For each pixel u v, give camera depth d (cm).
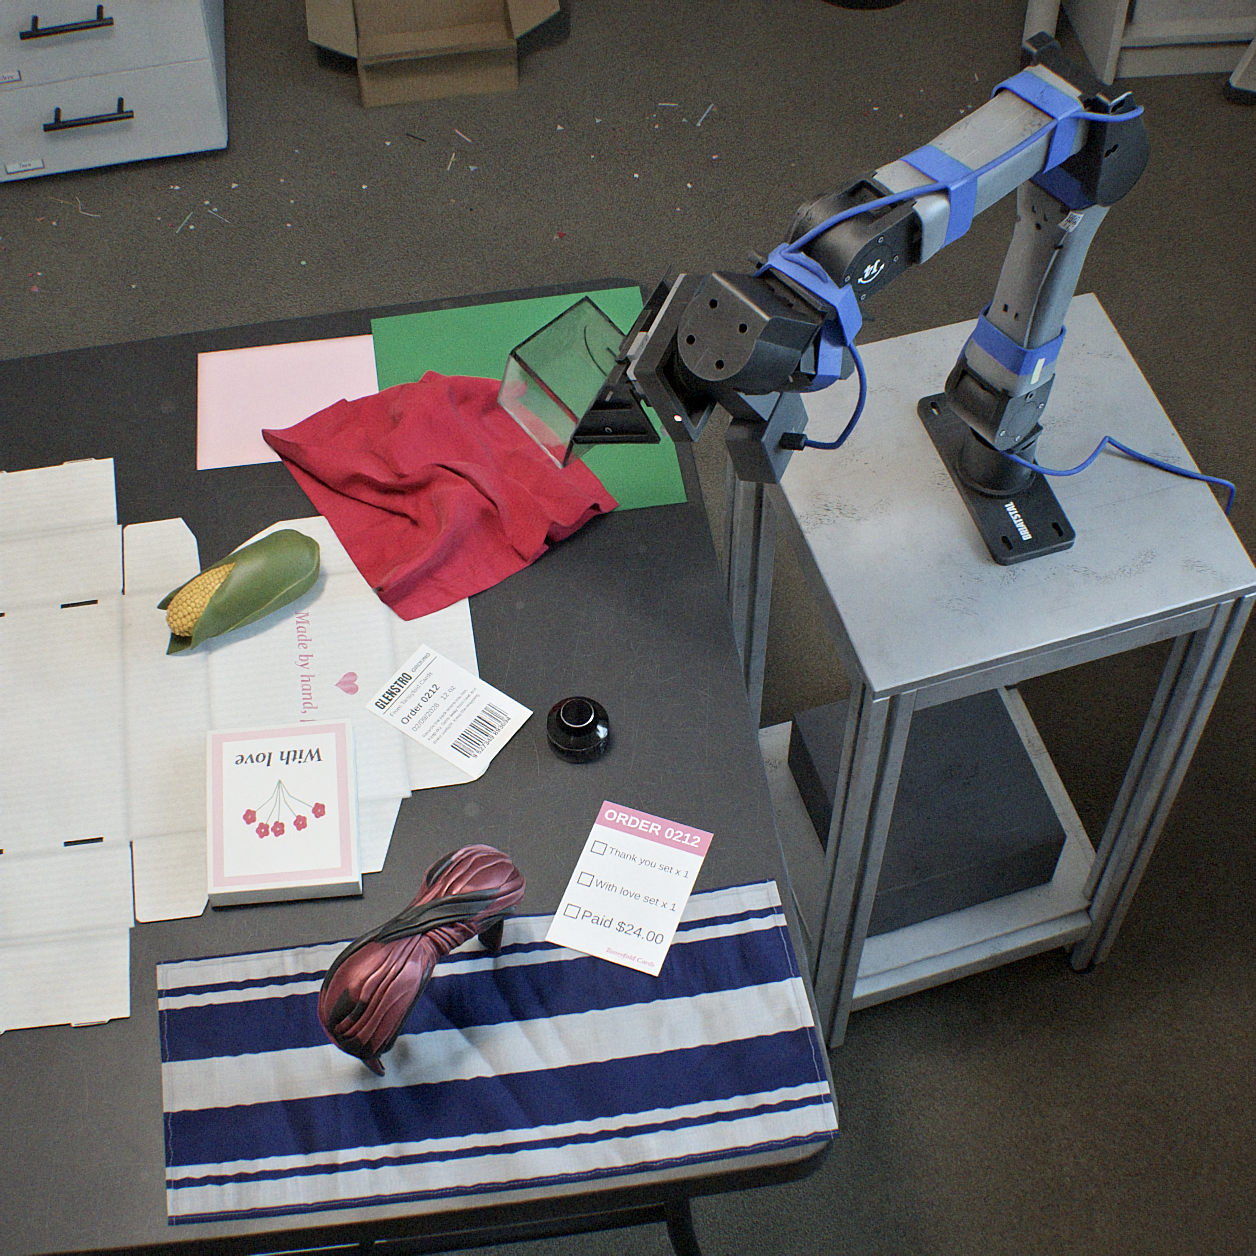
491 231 305.5
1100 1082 229.0
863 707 173.7
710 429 283.4
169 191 312.2
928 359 189.6
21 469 185.9
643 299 196.2
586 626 175.2
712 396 149.2
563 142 316.3
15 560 179.7
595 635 174.7
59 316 297.9
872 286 140.8
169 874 162.1
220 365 192.5
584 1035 154.3
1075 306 193.3
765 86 323.3
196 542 180.5
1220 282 298.7
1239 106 321.2
